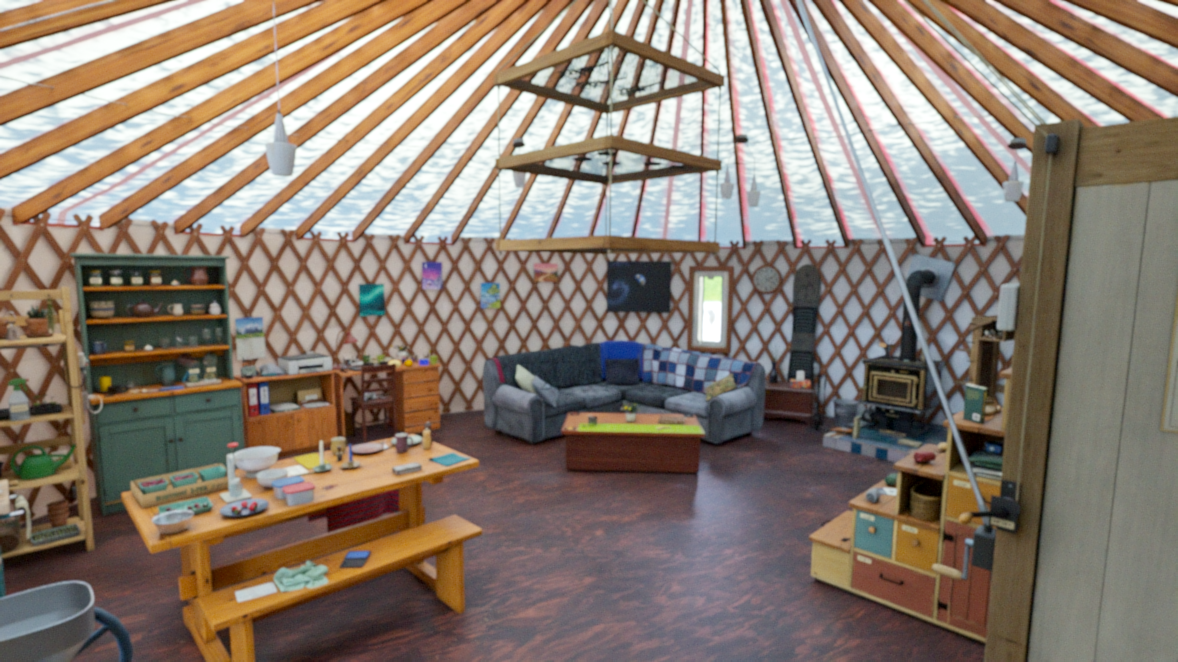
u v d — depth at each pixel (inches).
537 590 139.91
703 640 121.57
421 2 141.36
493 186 257.95
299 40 136.86
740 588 141.52
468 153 226.04
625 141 56.05
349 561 116.28
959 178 222.05
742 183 263.37
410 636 122.09
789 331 313.99
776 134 226.68
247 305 240.07
